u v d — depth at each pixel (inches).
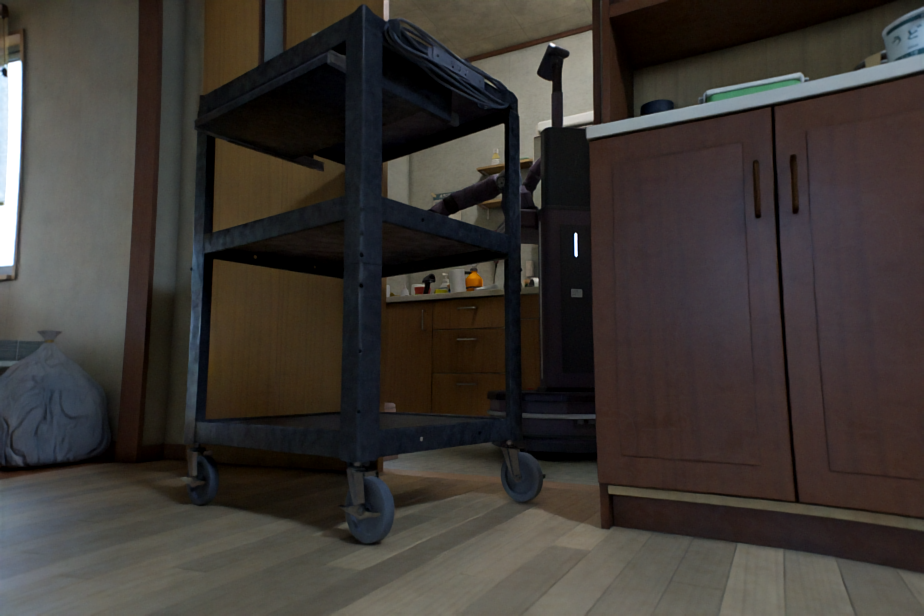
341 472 82.30
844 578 41.08
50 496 69.78
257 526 52.76
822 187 46.39
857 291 44.77
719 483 47.36
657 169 51.75
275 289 90.33
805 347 45.80
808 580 40.13
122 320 107.07
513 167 66.51
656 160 51.87
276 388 88.27
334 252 71.19
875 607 36.59
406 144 79.24
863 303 44.55
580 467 87.31
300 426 57.82
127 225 109.06
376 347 49.54
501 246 63.93
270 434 54.88
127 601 36.09
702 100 55.59
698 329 49.02
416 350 139.96
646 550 45.47
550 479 76.57
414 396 138.93
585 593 36.25
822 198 46.31
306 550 45.19
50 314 115.63
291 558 43.32
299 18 93.45
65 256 115.57
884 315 43.98
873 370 43.92
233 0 100.07
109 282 109.58
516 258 65.67
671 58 68.63
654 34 63.95
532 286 132.51
